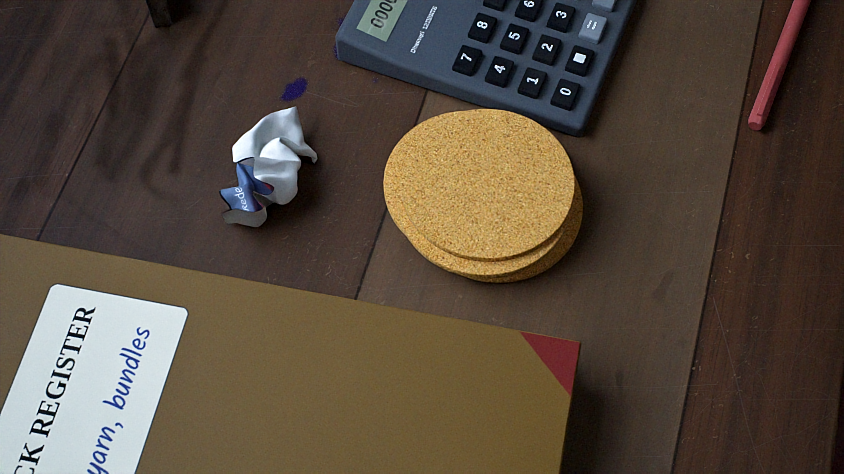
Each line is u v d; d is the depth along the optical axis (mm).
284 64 688
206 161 658
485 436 550
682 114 668
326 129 667
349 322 578
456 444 549
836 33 693
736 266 623
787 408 587
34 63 691
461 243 605
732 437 580
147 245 634
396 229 637
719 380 594
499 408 556
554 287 619
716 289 617
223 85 682
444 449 548
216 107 675
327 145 662
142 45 696
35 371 569
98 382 565
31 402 561
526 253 605
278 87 681
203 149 662
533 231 607
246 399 560
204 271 626
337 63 688
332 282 622
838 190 644
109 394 563
